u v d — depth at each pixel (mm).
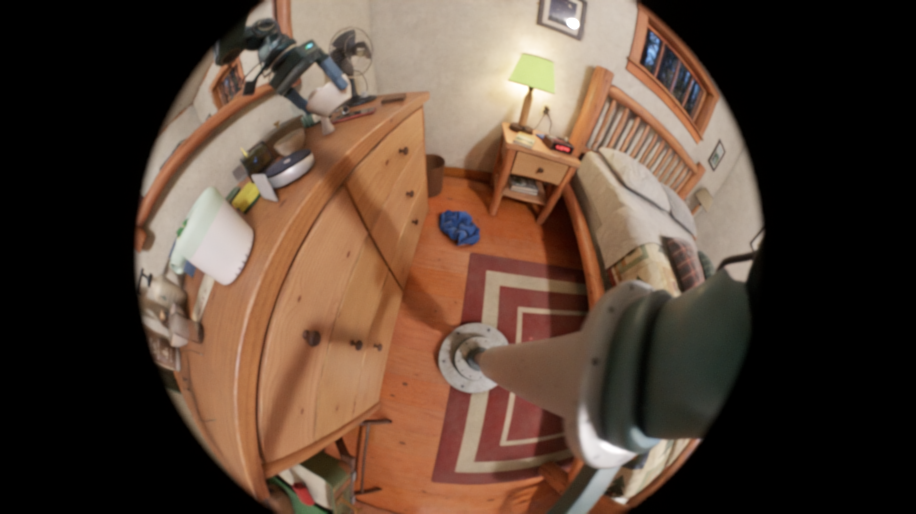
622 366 58
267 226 186
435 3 316
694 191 623
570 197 1065
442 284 1069
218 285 124
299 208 206
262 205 212
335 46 259
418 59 716
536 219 1378
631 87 418
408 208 806
